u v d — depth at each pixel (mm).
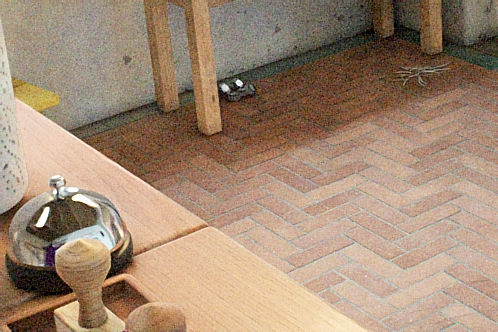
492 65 3542
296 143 3171
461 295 2423
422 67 3573
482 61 3579
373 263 2570
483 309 2369
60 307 717
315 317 708
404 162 3004
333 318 705
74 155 953
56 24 3265
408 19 3897
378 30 3839
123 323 677
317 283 2517
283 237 2711
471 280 2471
